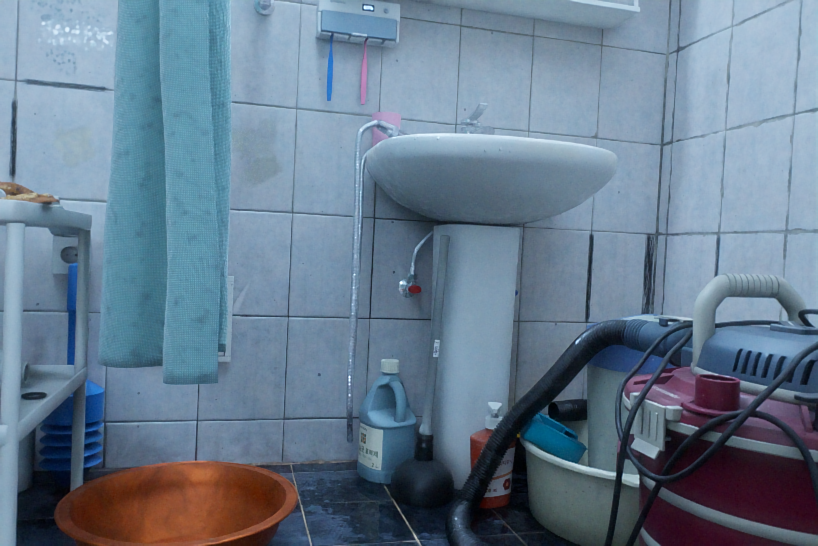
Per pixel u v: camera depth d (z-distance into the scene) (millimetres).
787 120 1447
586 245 1823
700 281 1696
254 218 1594
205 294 929
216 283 932
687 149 1765
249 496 1240
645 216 1866
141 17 1022
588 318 1834
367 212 1664
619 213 1845
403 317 1699
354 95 1643
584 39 1796
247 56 1575
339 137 1638
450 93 1706
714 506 765
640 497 912
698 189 1717
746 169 1557
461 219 1481
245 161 1584
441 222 1716
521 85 1755
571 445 1367
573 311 1821
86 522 1098
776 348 783
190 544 934
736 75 1600
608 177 1429
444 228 1549
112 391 1529
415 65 1680
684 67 1789
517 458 1657
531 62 1761
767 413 707
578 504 1237
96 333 1516
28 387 1210
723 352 840
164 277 1057
